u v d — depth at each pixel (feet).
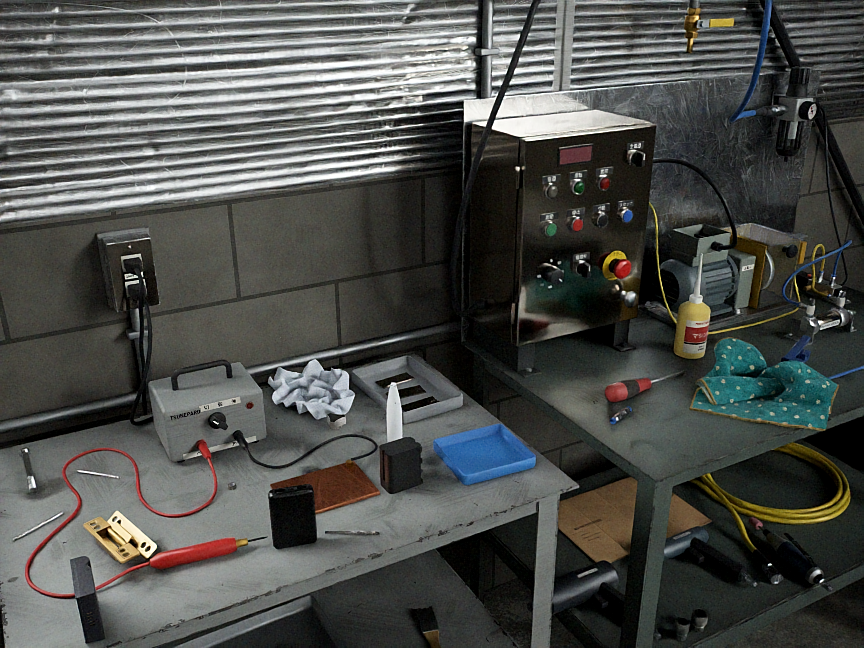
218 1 4.739
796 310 6.534
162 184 4.945
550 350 5.902
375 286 5.899
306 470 4.516
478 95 5.760
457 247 5.247
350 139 5.419
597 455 7.679
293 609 5.413
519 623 7.221
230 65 4.894
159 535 4.007
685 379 5.485
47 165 4.610
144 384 4.680
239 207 5.220
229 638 5.215
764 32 5.229
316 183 5.412
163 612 3.531
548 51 5.907
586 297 5.588
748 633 5.617
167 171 4.932
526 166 4.979
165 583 3.697
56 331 4.948
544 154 5.012
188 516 4.144
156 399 4.571
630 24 6.165
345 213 5.587
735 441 4.774
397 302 6.036
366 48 5.256
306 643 5.179
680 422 4.973
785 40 6.804
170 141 4.881
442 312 6.261
